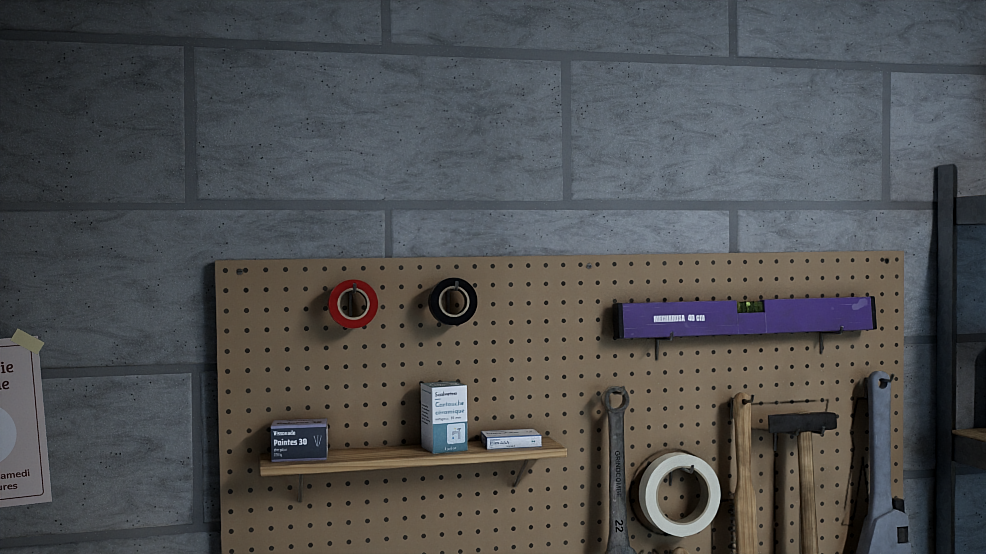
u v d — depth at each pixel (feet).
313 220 4.227
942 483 4.926
